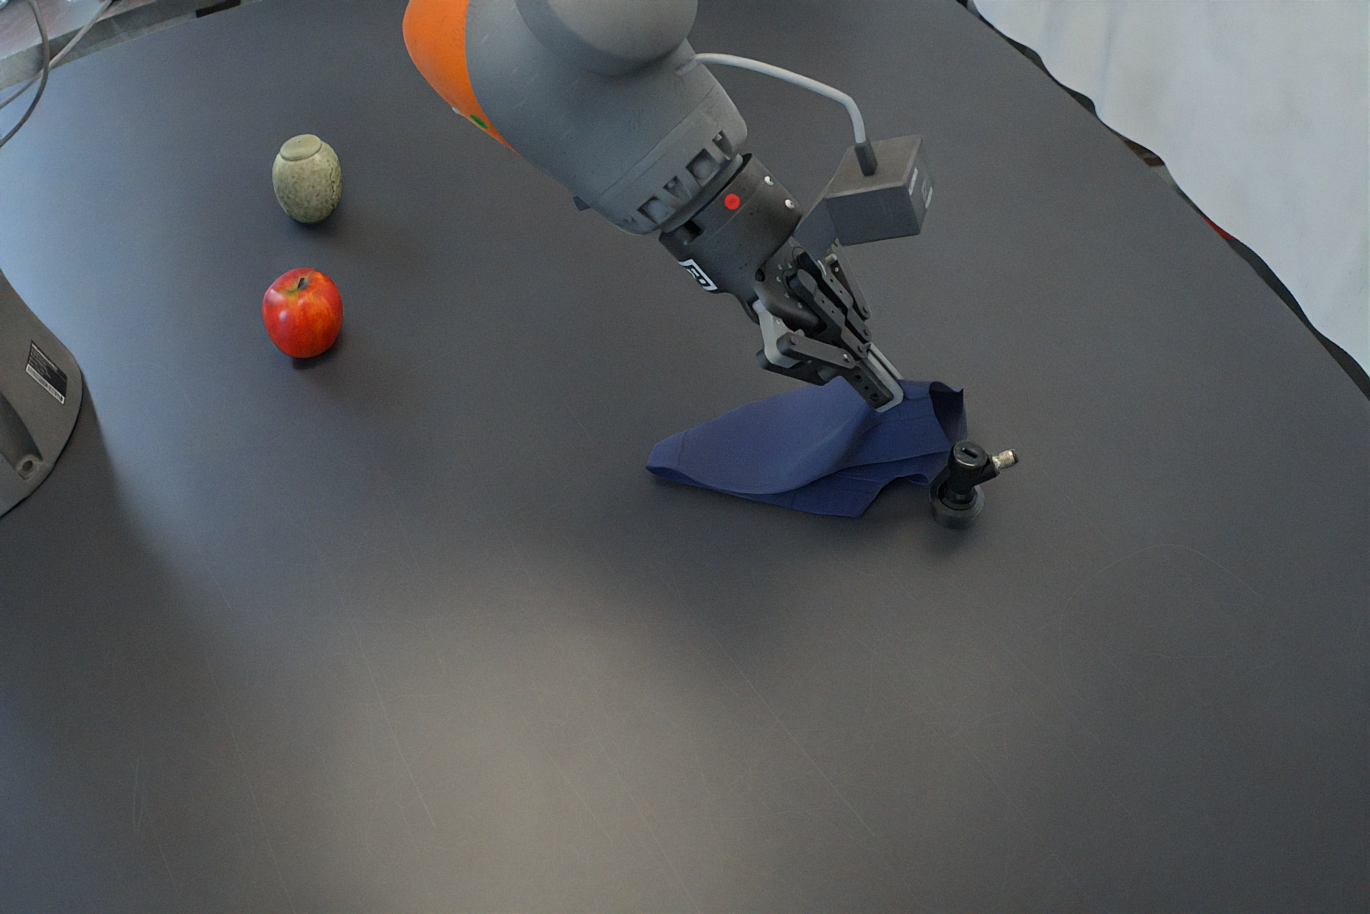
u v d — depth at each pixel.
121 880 0.526
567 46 0.520
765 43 1.186
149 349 0.834
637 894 0.548
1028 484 0.746
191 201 0.981
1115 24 1.031
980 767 0.600
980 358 0.833
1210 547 0.707
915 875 0.555
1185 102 0.982
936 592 0.685
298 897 0.535
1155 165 1.591
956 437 0.739
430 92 1.109
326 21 1.251
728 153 0.595
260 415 0.783
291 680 0.631
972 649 0.655
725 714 0.625
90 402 0.792
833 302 0.664
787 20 1.231
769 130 1.053
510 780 0.593
